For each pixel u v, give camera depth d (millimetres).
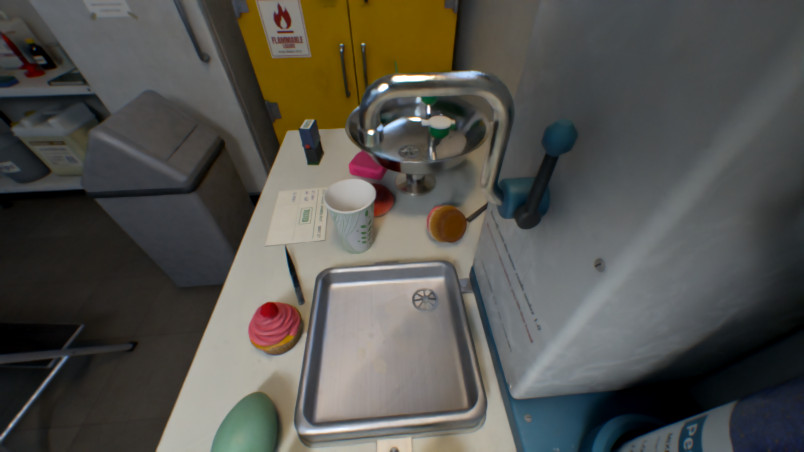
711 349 256
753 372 268
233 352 394
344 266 492
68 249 1688
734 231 140
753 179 117
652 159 135
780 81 92
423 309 430
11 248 1695
